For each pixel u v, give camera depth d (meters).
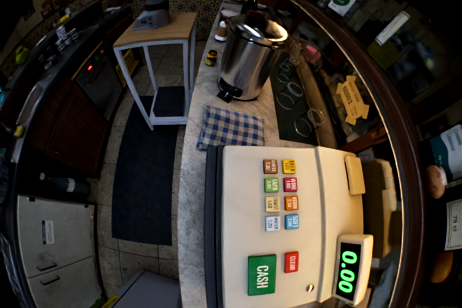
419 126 0.158
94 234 0.820
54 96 0.343
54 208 0.387
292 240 0.231
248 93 0.454
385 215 0.243
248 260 0.211
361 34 0.258
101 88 0.819
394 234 0.201
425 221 0.072
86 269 0.533
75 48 0.360
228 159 0.269
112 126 1.151
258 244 0.227
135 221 0.995
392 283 0.146
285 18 0.736
